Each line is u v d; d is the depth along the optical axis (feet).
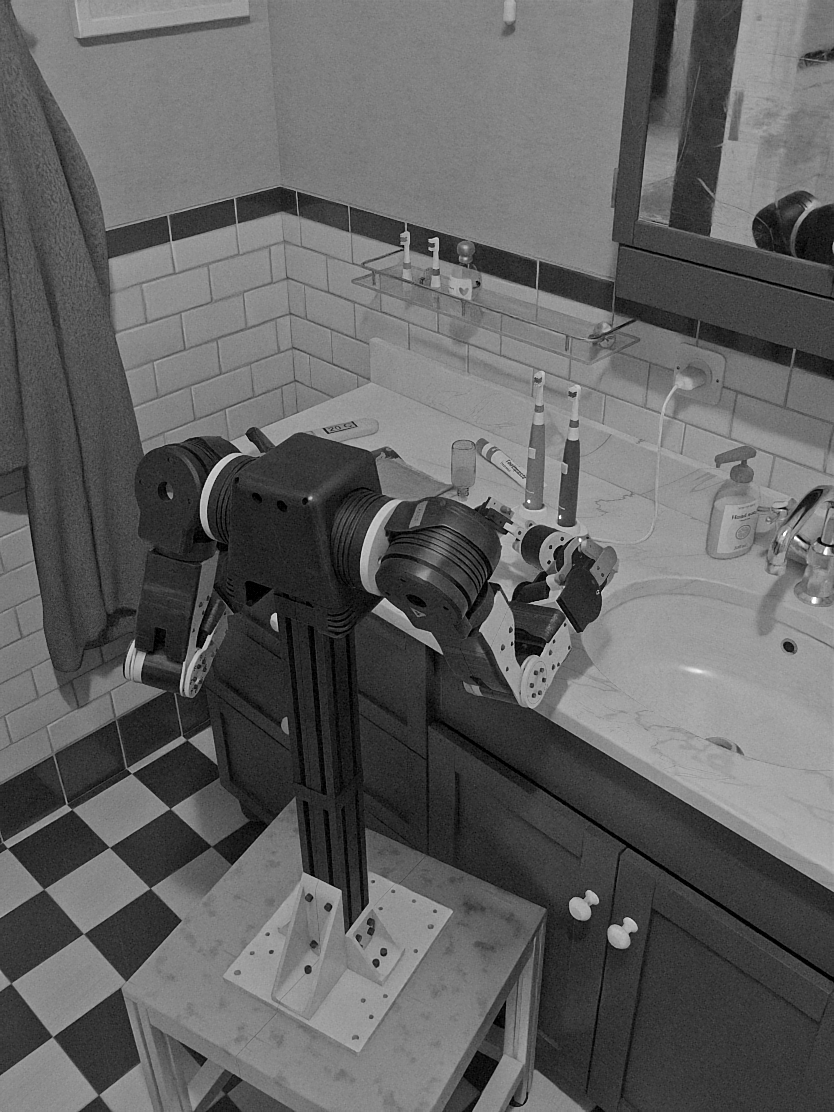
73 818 7.654
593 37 4.994
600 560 4.270
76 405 5.945
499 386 6.259
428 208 6.178
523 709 4.710
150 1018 4.778
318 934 4.729
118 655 7.564
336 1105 4.311
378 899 5.108
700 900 4.327
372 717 5.544
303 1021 4.584
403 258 6.446
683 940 4.497
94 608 6.578
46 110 5.382
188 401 7.134
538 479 5.412
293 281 7.310
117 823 7.611
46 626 6.577
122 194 6.254
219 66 6.381
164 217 6.463
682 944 4.513
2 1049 6.191
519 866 5.166
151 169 6.324
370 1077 4.407
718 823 4.121
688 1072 4.854
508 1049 5.617
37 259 5.563
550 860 4.959
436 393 6.615
